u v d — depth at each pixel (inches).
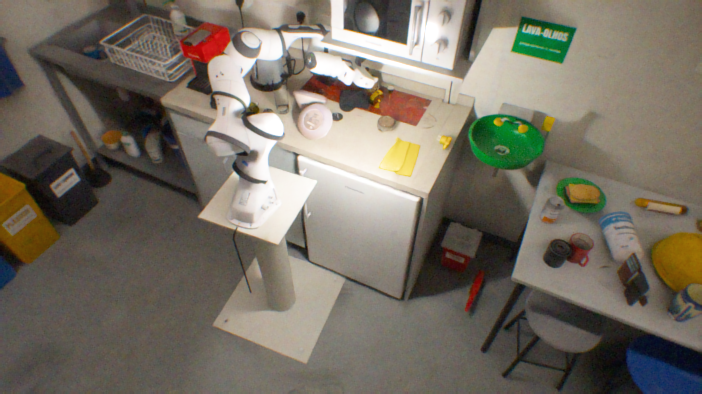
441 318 92.37
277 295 87.32
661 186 76.81
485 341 84.99
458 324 91.54
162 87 84.98
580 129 76.12
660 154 73.04
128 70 88.56
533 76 73.37
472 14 60.21
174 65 89.85
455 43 57.95
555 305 74.94
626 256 65.78
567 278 65.67
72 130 104.33
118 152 113.93
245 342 88.58
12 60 92.24
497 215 98.52
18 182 92.76
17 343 87.90
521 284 68.15
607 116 72.55
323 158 73.24
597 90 70.40
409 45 61.06
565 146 79.58
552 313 73.99
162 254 101.96
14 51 92.02
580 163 80.60
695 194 75.13
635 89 67.83
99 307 93.17
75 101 108.30
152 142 107.35
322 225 86.71
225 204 68.92
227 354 86.96
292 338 88.69
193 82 85.04
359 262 90.14
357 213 78.89
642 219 73.02
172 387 82.77
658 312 62.24
